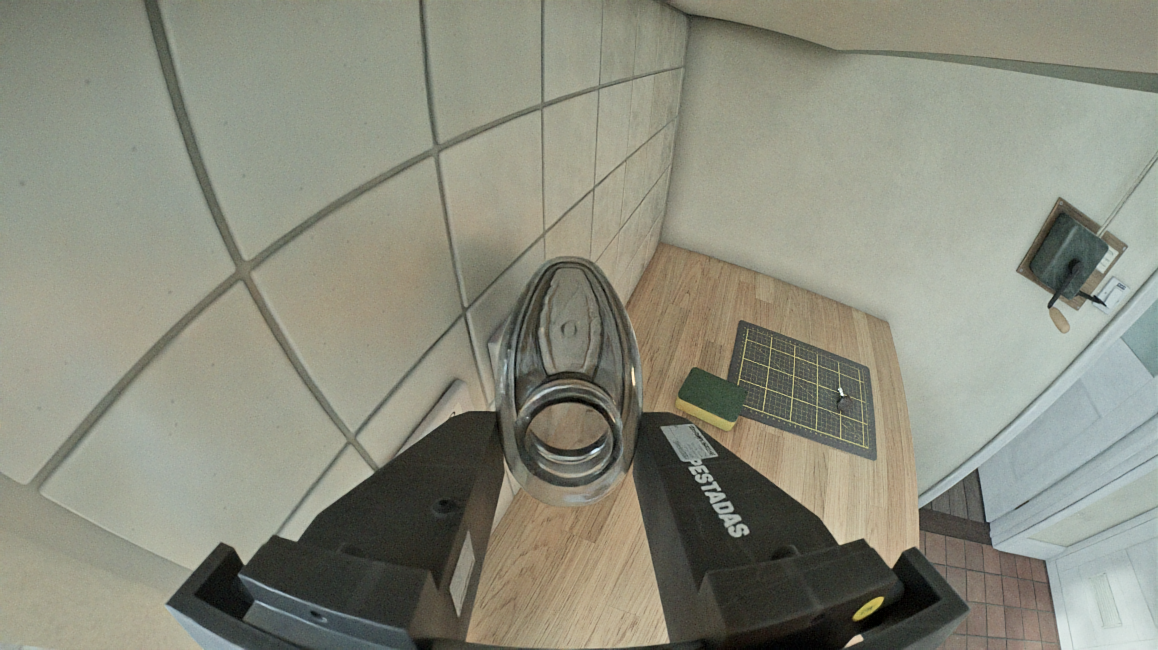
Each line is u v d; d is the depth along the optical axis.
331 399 0.146
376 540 0.062
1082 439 0.557
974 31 0.070
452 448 0.098
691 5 0.369
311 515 0.143
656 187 0.650
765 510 0.071
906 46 0.168
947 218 0.493
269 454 0.116
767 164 0.649
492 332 0.271
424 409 0.219
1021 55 0.060
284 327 0.115
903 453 0.460
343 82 0.099
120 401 0.055
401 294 0.172
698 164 0.719
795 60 0.489
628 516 0.432
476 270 0.227
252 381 0.105
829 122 0.531
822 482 0.445
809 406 0.541
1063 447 0.647
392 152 0.135
